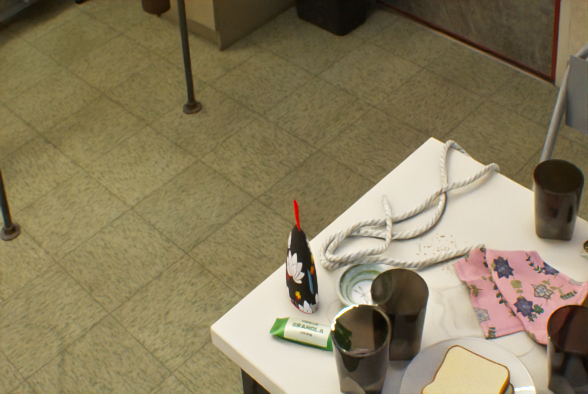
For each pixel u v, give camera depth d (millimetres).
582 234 1519
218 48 3754
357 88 3451
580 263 1468
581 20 3191
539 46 3373
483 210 1585
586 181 2945
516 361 1299
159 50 3782
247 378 1459
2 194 2889
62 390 2447
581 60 1833
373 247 1535
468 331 1379
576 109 1885
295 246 1409
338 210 2930
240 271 2752
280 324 1400
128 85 3595
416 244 1533
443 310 1416
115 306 2677
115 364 2506
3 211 2916
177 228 2922
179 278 2748
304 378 1336
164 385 2439
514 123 3214
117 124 3394
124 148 3274
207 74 3608
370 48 3664
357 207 1616
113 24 3990
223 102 3448
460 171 1670
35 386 2462
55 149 3305
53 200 3079
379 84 3461
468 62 3536
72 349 2558
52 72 3724
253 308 1450
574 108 1888
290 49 3703
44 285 2765
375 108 3343
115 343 2566
